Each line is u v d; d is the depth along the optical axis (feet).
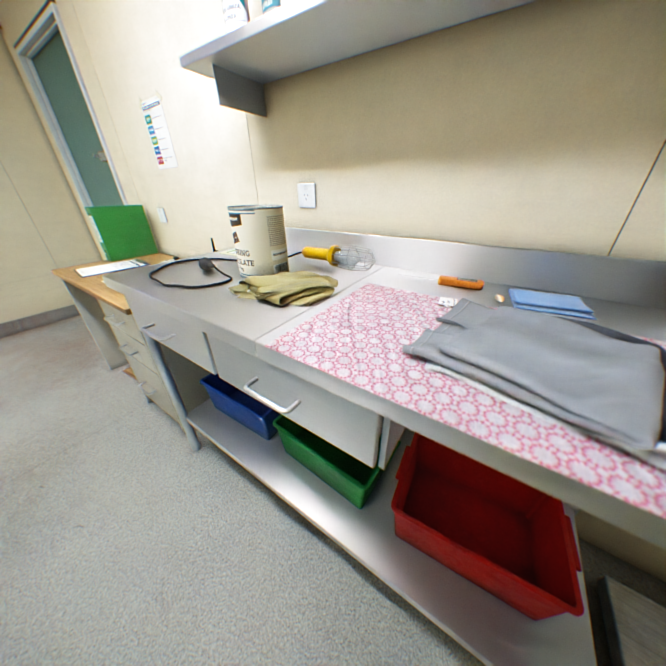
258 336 1.550
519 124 1.945
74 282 4.130
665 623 2.278
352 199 2.923
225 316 1.796
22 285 7.409
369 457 1.413
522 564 2.257
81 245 8.222
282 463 3.120
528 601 1.869
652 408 0.842
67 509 3.365
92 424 4.585
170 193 4.896
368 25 1.910
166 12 3.300
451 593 2.110
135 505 3.401
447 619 1.983
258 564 2.857
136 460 3.968
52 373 5.876
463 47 1.946
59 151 7.057
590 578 2.734
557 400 0.919
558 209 2.014
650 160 1.679
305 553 2.940
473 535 2.448
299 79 2.713
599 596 2.552
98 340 5.609
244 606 2.570
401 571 2.233
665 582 2.702
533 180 2.027
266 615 2.514
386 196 2.701
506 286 2.296
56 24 4.885
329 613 2.523
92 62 4.603
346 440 1.471
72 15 4.379
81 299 5.203
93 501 3.449
